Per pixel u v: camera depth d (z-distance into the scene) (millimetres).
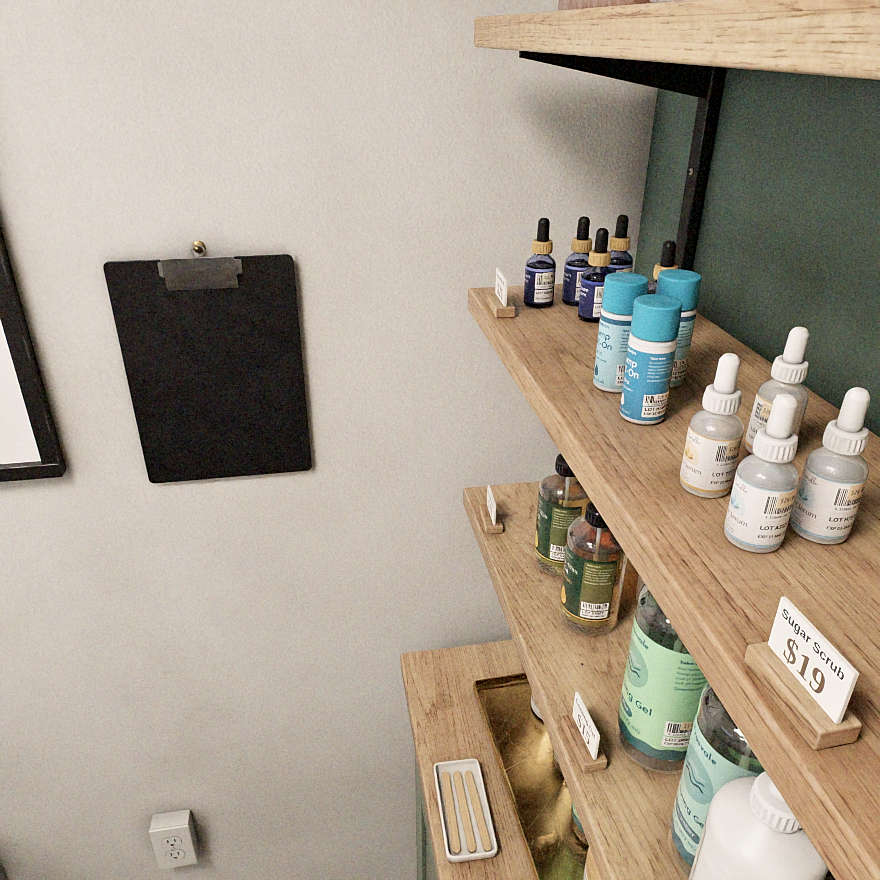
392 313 1015
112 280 919
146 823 1402
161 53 827
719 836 447
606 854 587
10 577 1104
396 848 1570
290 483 1112
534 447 1158
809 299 683
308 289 979
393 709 1374
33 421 976
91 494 1064
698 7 354
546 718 719
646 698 619
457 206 963
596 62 767
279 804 1442
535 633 803
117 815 1378
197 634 1214
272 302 967
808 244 679
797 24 286
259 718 1326
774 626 361
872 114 591
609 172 976
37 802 1327
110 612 1164
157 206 900
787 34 292
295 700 1320
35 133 842
